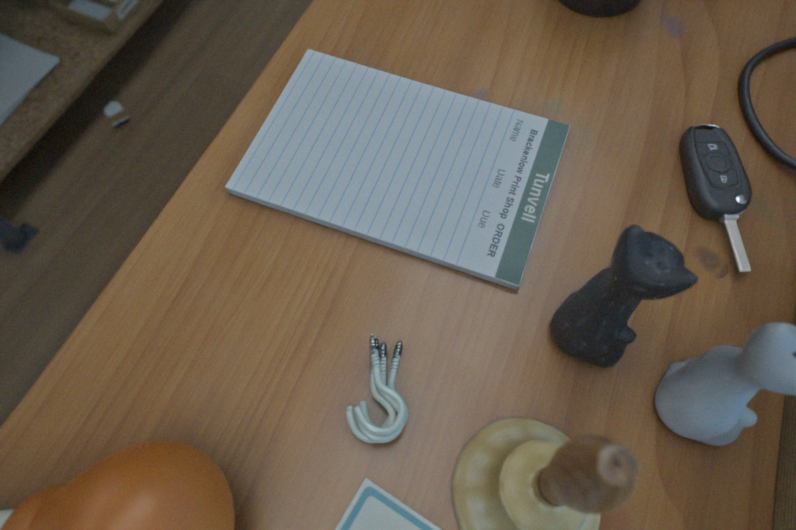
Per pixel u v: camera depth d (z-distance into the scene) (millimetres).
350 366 349
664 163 417
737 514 316
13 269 1473
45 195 1570
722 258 383
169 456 265
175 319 362
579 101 442
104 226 1529
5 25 1566
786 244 388
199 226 392
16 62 1501
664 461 327
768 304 369
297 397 341
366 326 361
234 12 1880
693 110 438
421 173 403
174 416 336
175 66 1777
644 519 314
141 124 1678
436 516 314
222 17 1870
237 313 364
